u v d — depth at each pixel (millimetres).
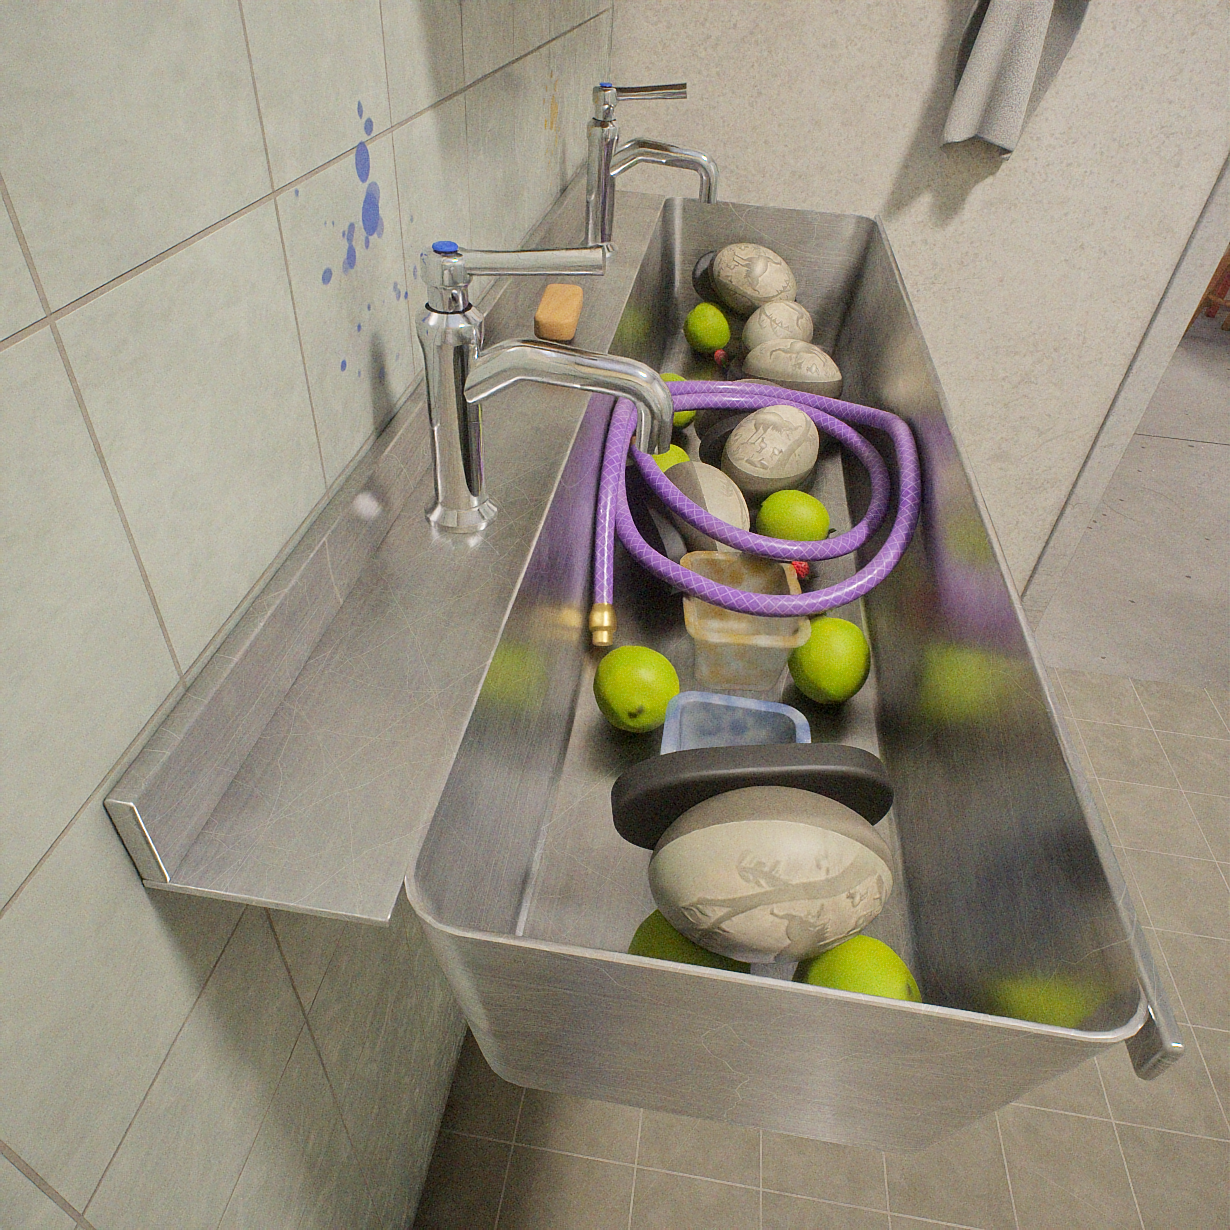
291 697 422
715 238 1231
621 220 1099
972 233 1282
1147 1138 1079
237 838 358
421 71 516
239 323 356
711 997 338
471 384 484
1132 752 1595
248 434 375
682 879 423
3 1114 281
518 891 544
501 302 736
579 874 568
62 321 259
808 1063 373
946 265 1315
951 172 1236
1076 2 1069
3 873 267
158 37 284
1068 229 1260
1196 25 1093
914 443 758
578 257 438
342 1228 687
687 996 341
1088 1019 357
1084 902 379
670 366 1210
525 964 342
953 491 651
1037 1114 1093
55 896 292
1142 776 1550
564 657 652
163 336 308
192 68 303
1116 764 1569
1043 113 1175
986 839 480
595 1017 372
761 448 841
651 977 333
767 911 409
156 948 359
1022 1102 1103
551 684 609
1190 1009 1214
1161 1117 1099
